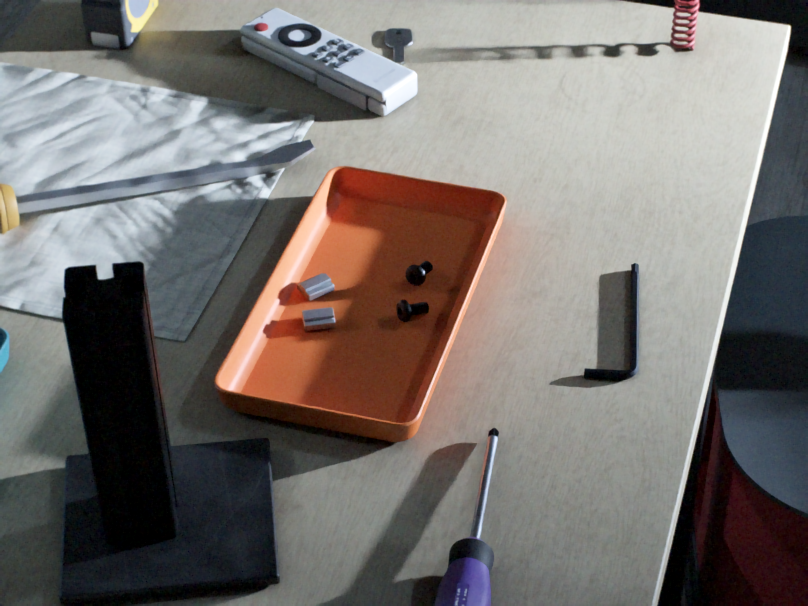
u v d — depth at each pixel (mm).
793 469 1646
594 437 1054
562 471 1032
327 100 1319
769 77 1353
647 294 1155
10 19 2776
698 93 1335
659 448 1048
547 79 1346
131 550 968
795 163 2522
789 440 1675
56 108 1303
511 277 1166
